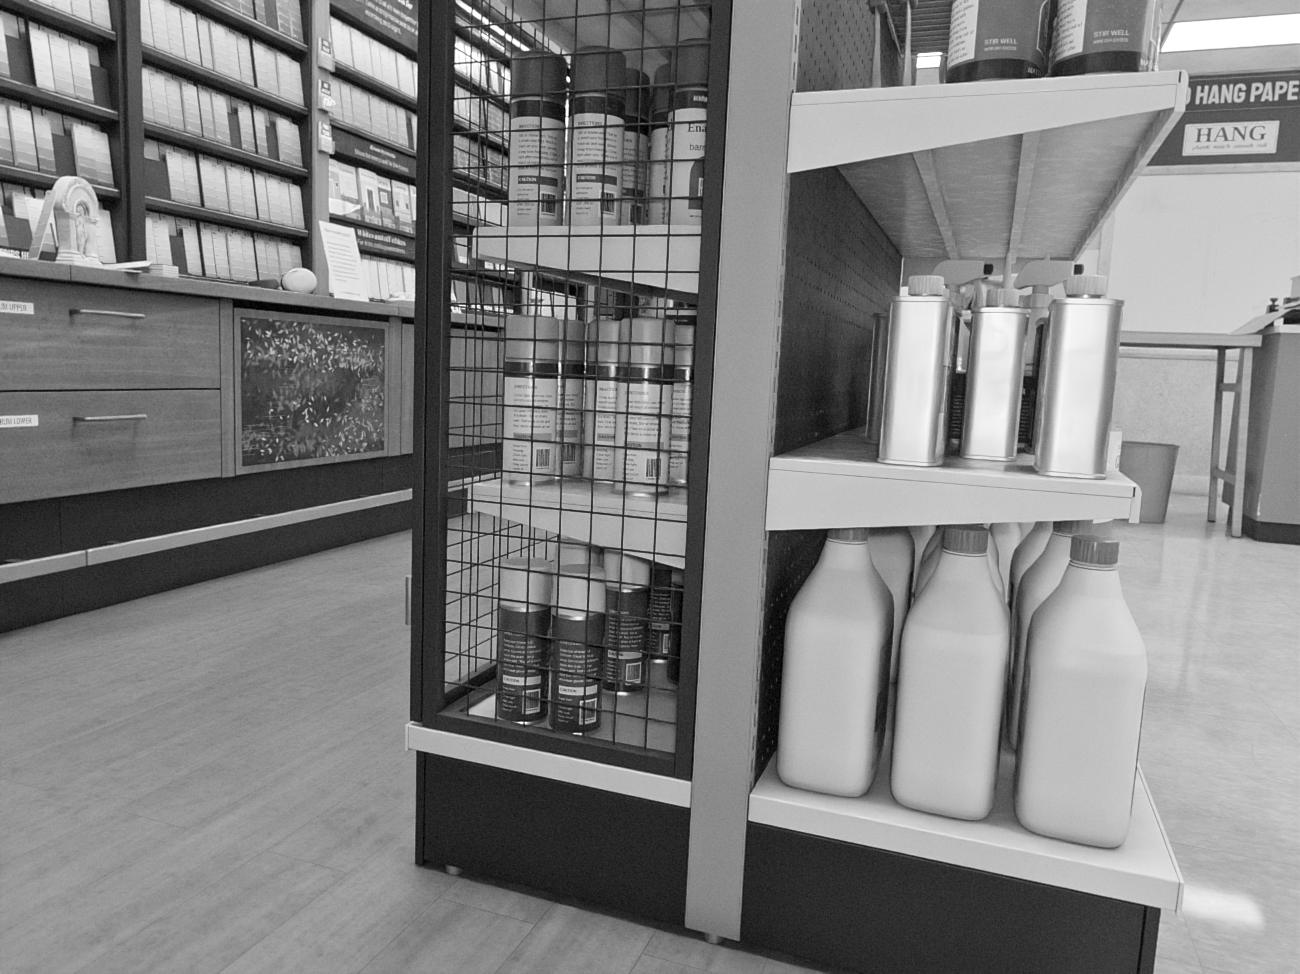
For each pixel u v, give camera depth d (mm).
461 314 3484
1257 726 1766
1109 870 876
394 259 3785
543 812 1085
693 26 1191
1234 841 1312
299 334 2725
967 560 984
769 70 907
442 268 1059
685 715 1011
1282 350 3819
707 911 1024
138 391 2228
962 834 926
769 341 935
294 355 2713
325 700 1694
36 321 1977
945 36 1554
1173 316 5522
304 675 1820
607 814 1056
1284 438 3848
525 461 1109
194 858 1154
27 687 1695
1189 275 5471
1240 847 1296
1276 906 1151
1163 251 5505
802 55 940
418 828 1150
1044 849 904
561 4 1136
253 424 2585
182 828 1224
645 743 1041
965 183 1231
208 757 1439
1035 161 1091
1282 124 5238
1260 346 4091
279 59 3030
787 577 1099
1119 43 817
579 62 1035
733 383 952
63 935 994
